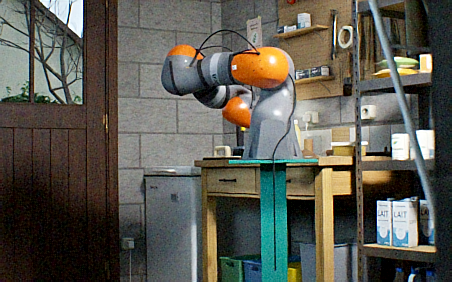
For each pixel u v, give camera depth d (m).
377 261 3.742
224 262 4.248
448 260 0.842
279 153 3.110
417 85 3.666
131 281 4.813
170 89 3.410
